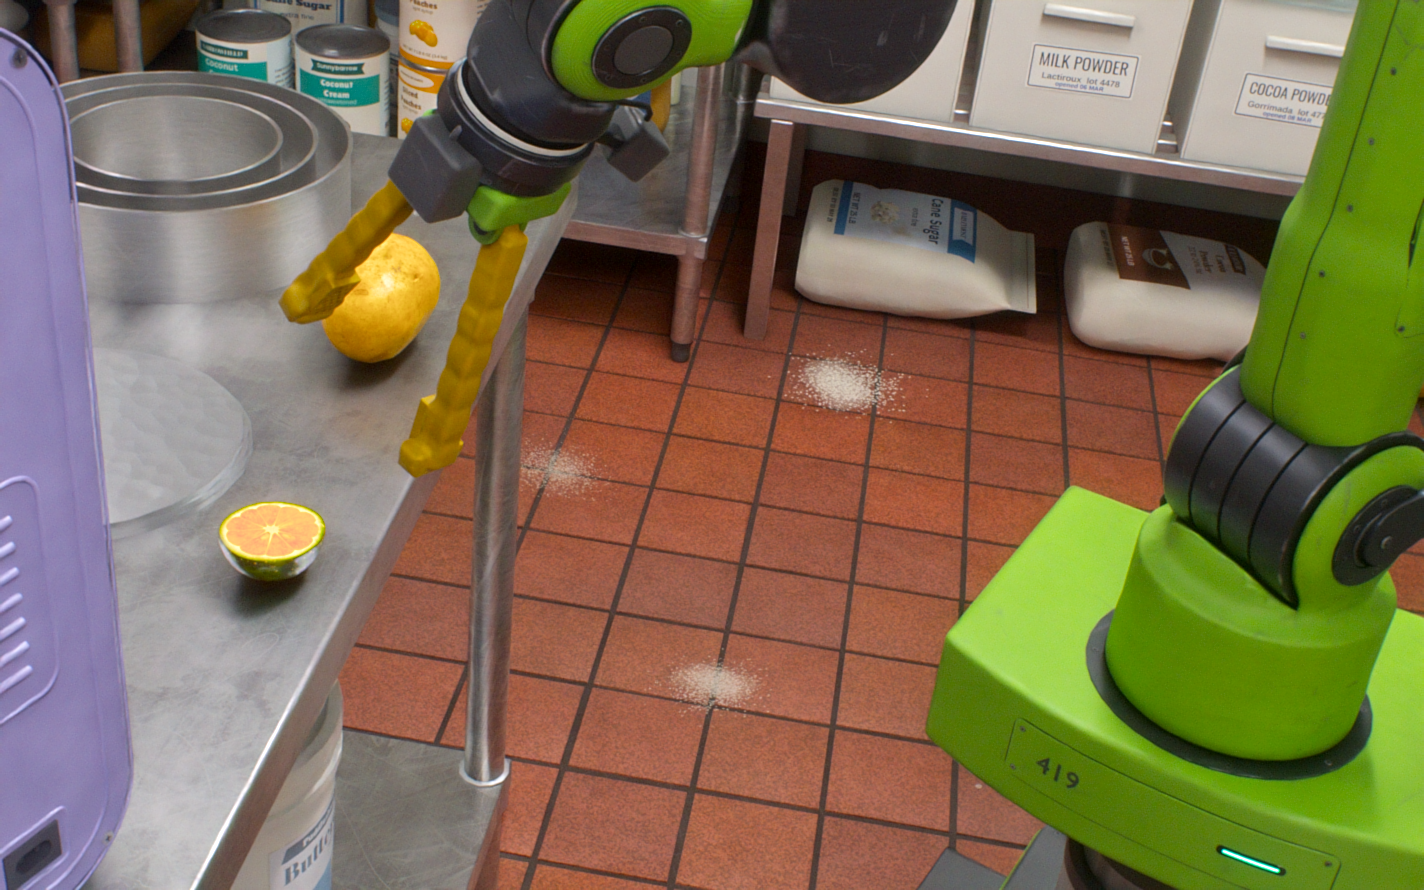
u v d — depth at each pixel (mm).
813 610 2482
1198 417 1176
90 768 753
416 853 1703
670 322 3142
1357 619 1179
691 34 705
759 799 2158
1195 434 1175
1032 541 1412
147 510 999
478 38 743
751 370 3029
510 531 1629
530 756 2177
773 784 2180
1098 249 3235
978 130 2876
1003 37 2801
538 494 2657
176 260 1204
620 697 2286
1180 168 2851
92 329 1182
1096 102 2833
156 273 1206
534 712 2245
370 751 1814
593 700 2276
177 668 909
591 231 2907
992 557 2635
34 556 677
